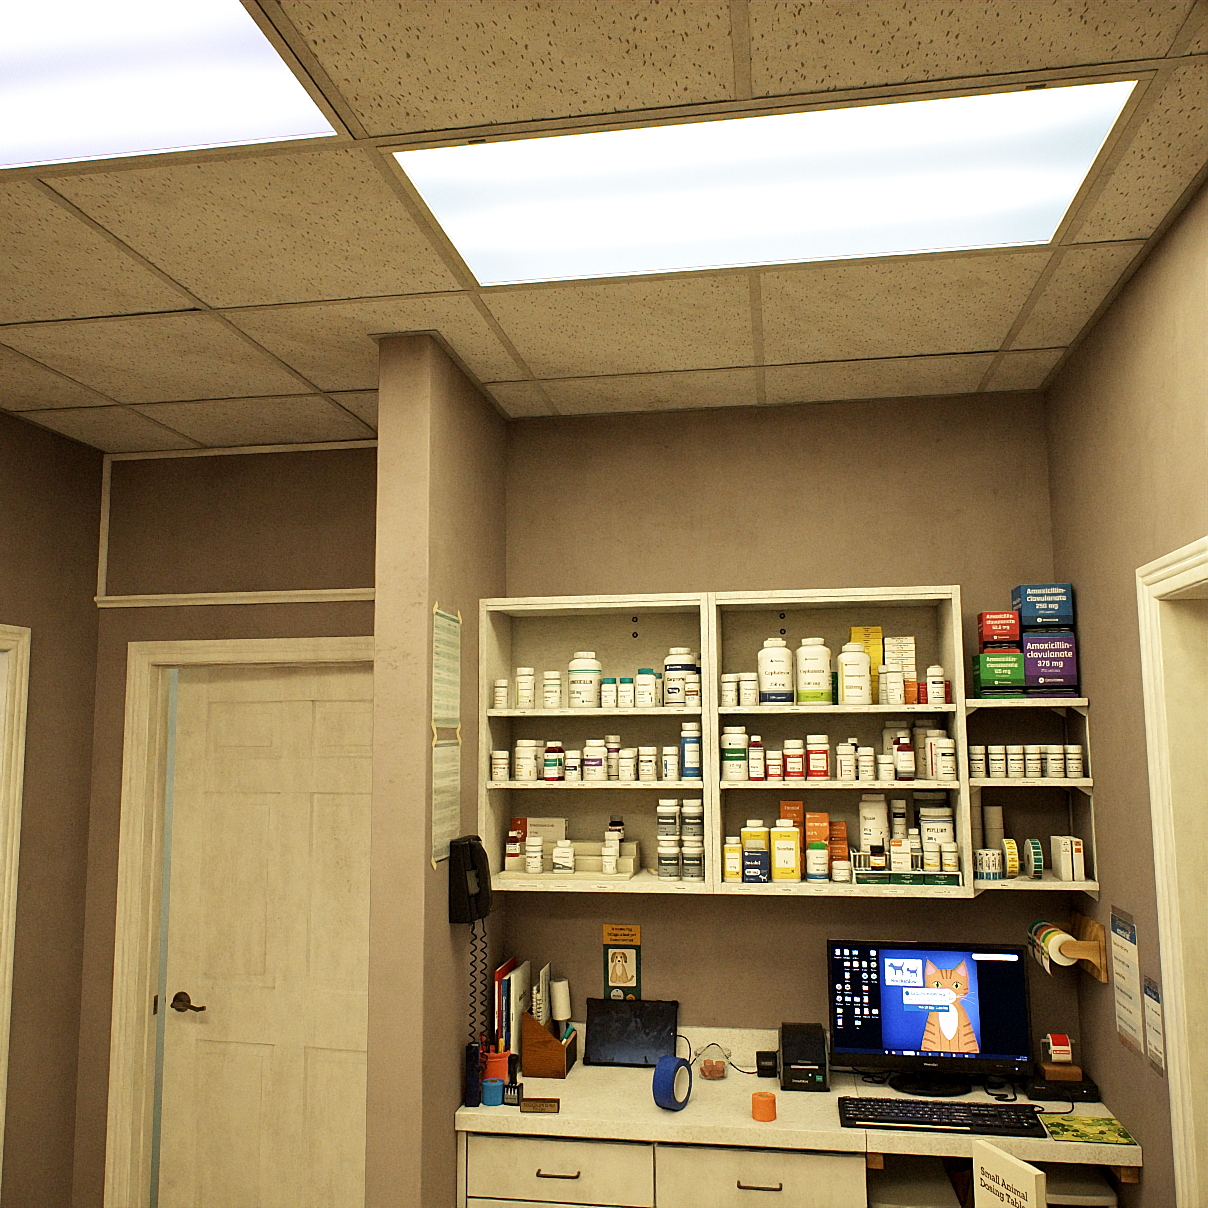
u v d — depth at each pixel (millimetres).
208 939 3606
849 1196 2483
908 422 3126
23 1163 3205
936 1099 2703
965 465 3086
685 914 3072
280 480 3578
